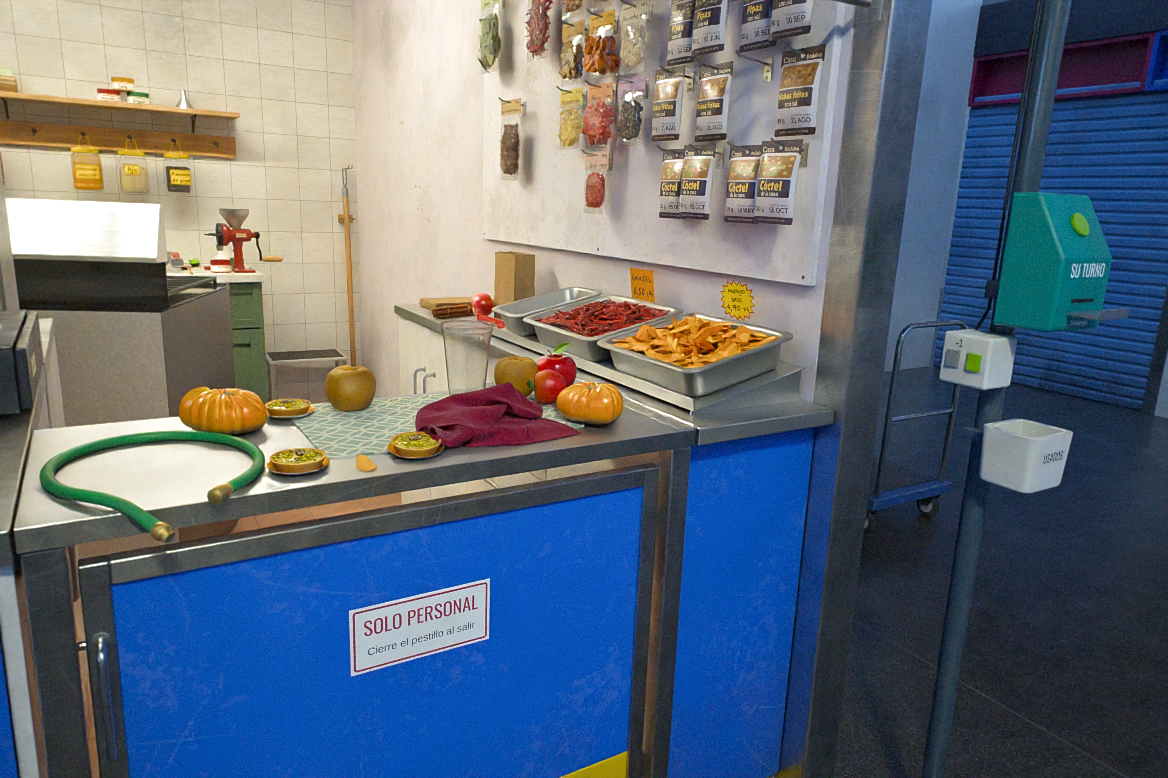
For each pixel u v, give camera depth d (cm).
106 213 223.5
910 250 629.7
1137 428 500.5
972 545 150.1
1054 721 206.5
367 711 114.2
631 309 186.8
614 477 127.7
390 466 107.7
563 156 220.9
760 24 147.6
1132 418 525.2
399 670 115.5
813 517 155.6
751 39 150.6
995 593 274.5
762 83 154.6
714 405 142.4
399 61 330.9
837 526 152.9
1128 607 268.9
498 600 121.9
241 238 335.9
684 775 154.7
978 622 254.5
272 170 376.9
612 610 134.5
